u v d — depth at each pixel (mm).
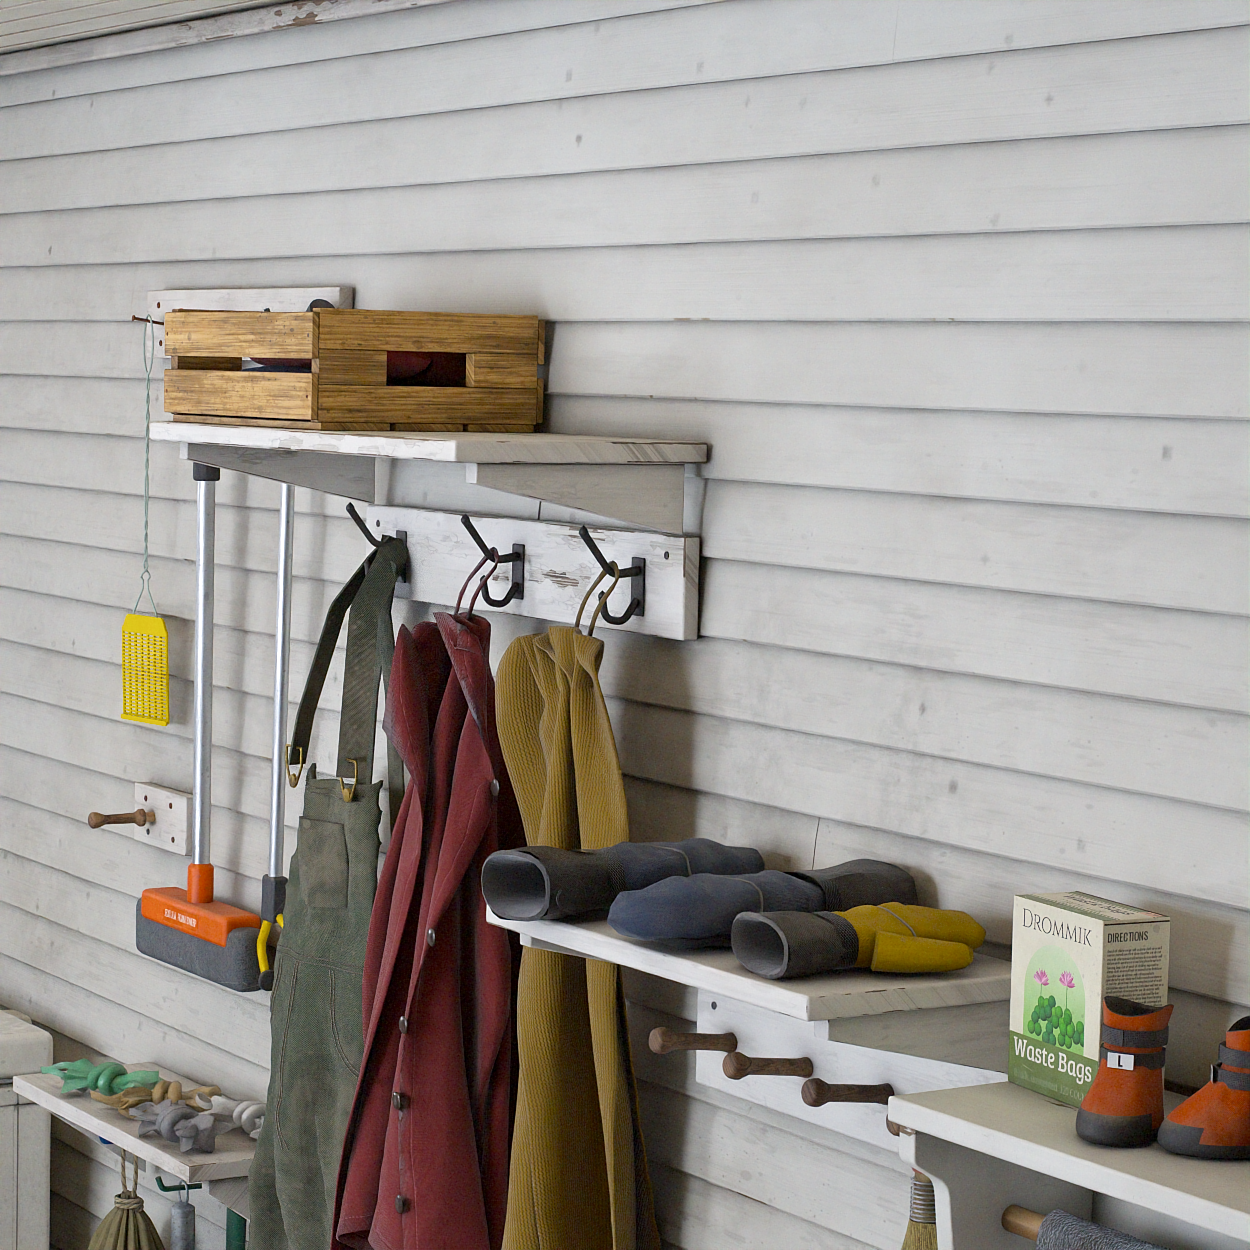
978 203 2724
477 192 3433
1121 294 2575
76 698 4353
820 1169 2951
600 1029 3072
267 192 3835
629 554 3150
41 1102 3990
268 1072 3904
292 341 3185
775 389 2975
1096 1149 2341
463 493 3469
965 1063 2634
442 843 3255
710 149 3055
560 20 3273
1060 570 2646
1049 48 2652
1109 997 2414
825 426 2918
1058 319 2639
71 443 4360
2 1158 4219
